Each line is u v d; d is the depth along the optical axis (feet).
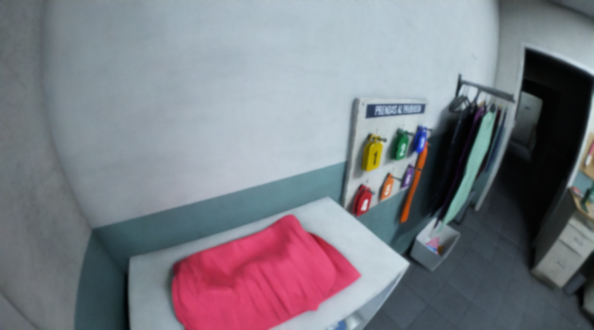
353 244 1.398
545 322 1.604
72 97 0.523
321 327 0.847
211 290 0.875
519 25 3.221
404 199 3.149
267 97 1.222
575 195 2.318
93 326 0.385
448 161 2.623
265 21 0.991
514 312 2.491
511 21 3.425
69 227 0.546
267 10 0.962
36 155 0.341
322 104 1.474
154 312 0.742
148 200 1.022
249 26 0.959
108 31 0.524
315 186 1.798
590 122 1.775
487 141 2.967
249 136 1.267
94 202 0.782
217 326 0.764
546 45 2.602
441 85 2.435
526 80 13.055
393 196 2.827
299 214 1.681
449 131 3.281
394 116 1.944
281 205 1.669
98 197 0.795
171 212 1.146
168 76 0.843
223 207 1.367
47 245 0.317
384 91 1.791
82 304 0.399
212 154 1.174
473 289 3.614
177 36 0.773
